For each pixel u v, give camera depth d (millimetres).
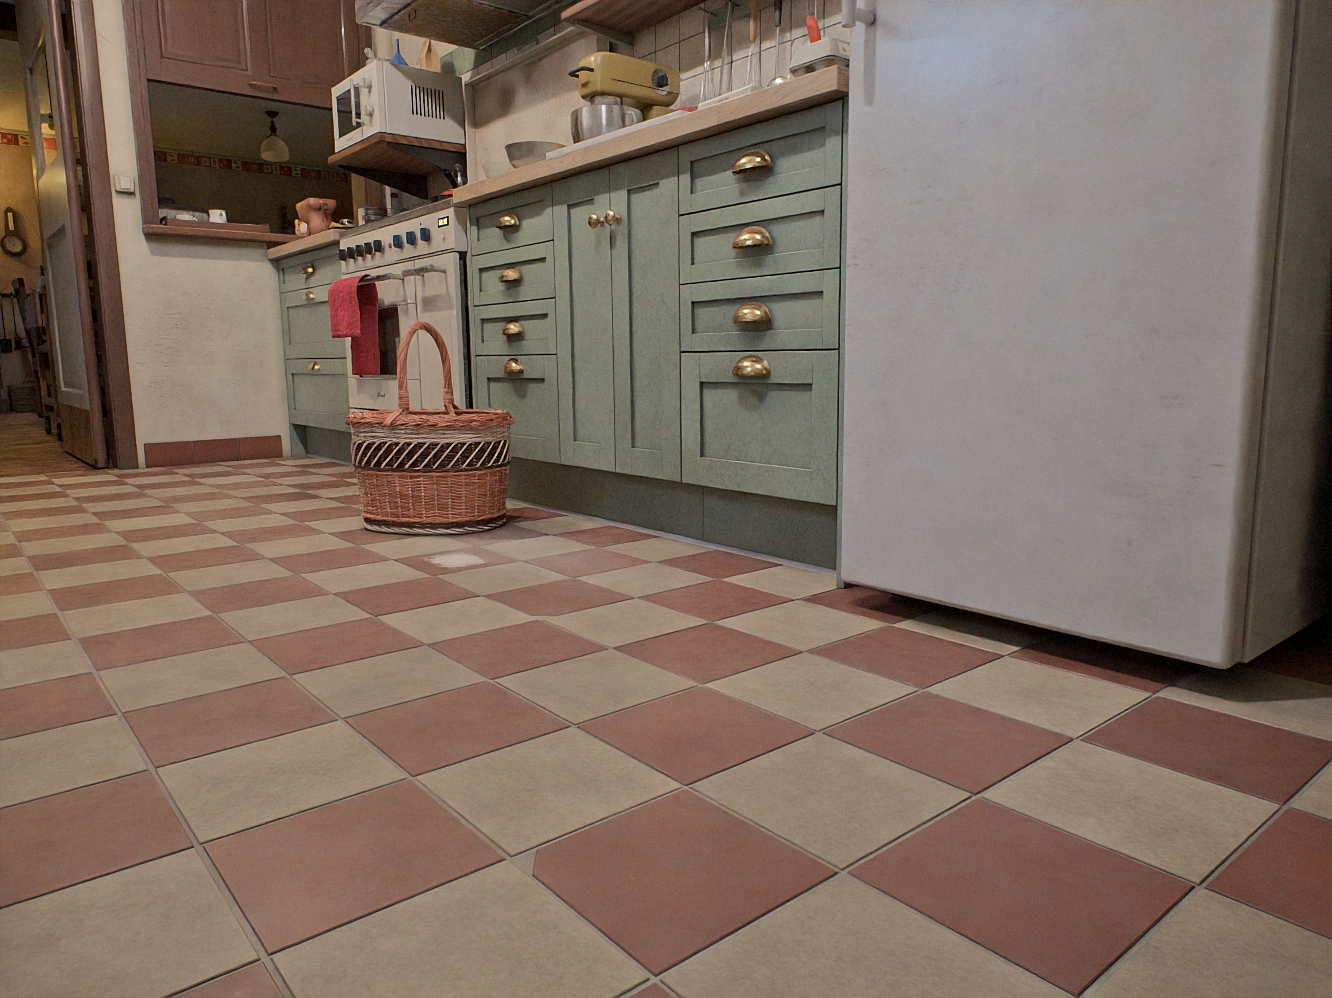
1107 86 1125
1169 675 1196
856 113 1418
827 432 1647
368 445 2216
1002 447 1285
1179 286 1086
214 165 9231
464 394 2692
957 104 1284
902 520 1430
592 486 2362
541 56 3165
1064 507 1224
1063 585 1236
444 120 3556
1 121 7887
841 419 1619
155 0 3533
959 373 1326
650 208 1978
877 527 1470
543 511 2530
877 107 1387
